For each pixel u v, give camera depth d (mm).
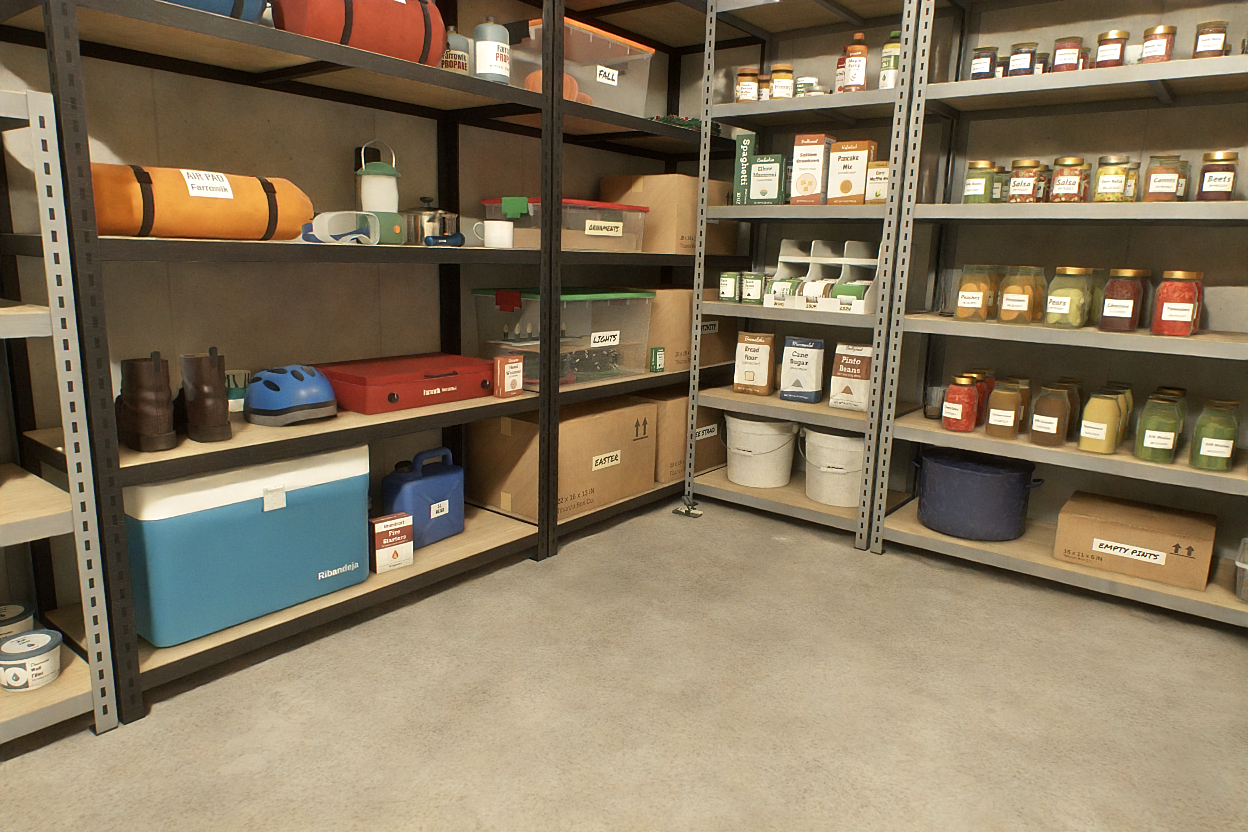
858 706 1791
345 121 2328
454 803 1438
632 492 2937
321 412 1957
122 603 1597
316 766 1527
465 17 2602
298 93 2190
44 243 1409
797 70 3142
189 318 2069
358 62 1827
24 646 1577
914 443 3047
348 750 1578
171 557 1704
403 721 1680
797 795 1489
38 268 1801
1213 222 2403
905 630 2164
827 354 3228
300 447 1852
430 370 2222
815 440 2896
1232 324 2421
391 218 2037
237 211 1796
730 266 3443
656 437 3090
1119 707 1821
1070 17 2567
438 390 2253
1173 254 2487
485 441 2748
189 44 1797
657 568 2532
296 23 1891
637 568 2527
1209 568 2407
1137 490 2633
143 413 1654
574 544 2715
